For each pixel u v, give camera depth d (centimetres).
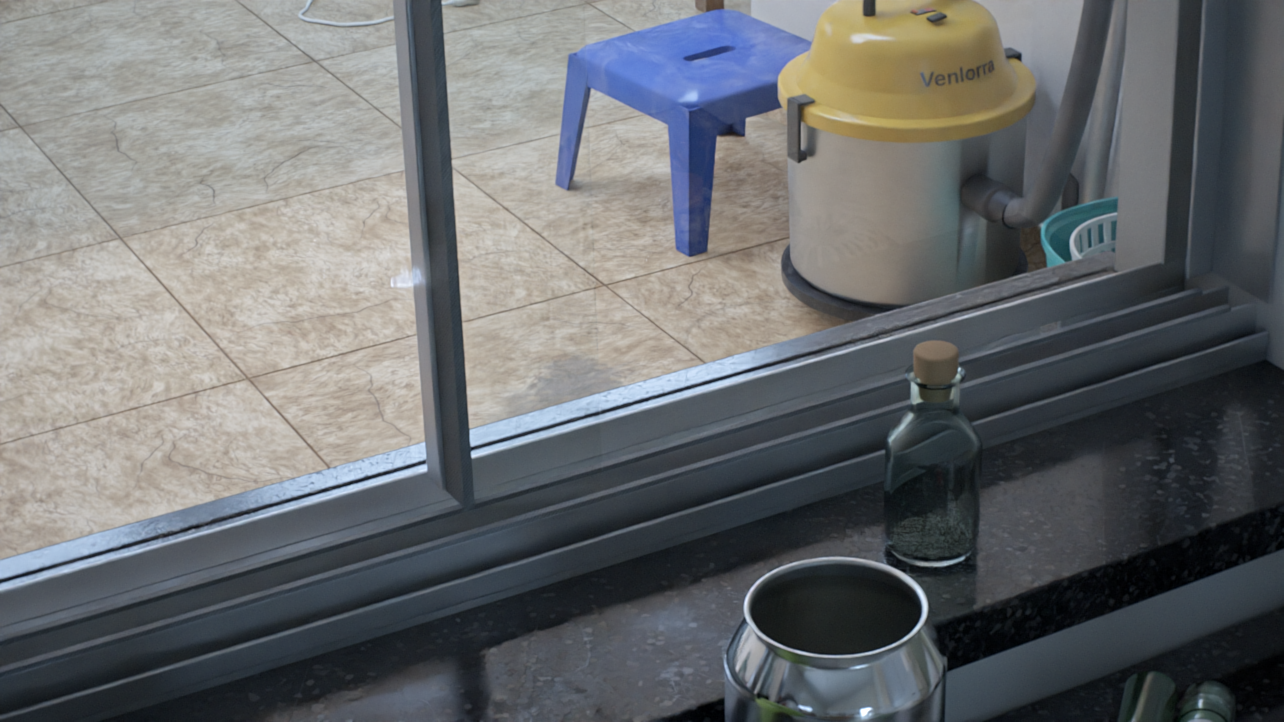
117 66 448.1
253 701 84.7
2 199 397.5
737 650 76.6
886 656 74.7
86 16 472.5
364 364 343.7
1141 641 93.8
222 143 414.4
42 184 402.2
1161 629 94.1
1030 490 95.3
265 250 377.0
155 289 366.5
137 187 399.6
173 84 439.0
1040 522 93.2
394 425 328.3
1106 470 96.4
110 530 94.8
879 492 95.5
